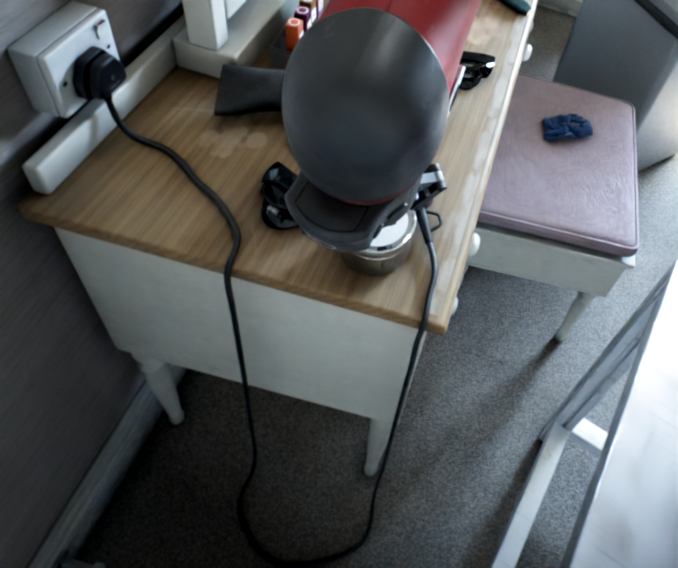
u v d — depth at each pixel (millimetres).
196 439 1133
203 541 1033
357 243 399
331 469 1151
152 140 697
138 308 780
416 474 1180
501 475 1215
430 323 632
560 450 1147
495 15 1047
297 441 1170
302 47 315
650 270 1659
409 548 1095
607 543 572
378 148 309
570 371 1402
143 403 1065
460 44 360
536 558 1131
